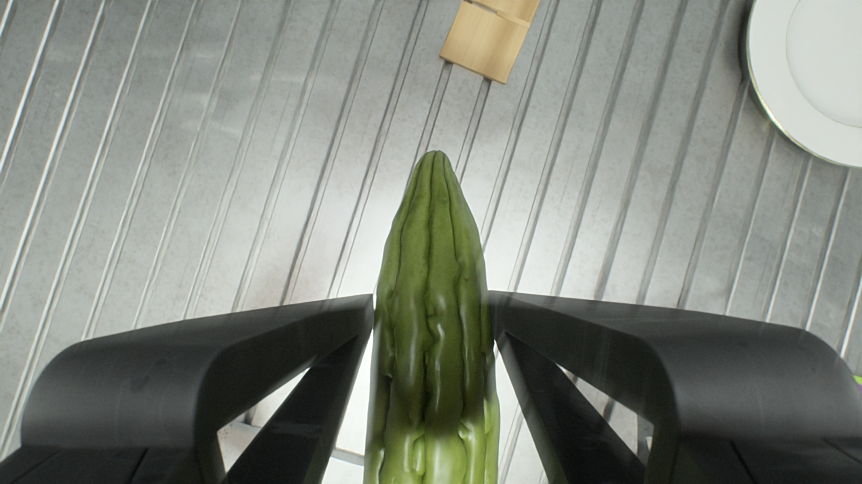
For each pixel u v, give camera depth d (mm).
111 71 413
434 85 422
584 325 57
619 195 425
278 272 412
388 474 91
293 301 412
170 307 408
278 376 58
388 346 99
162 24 415
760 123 431
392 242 108
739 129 431
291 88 418
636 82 429
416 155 421
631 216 425
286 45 419
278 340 58
